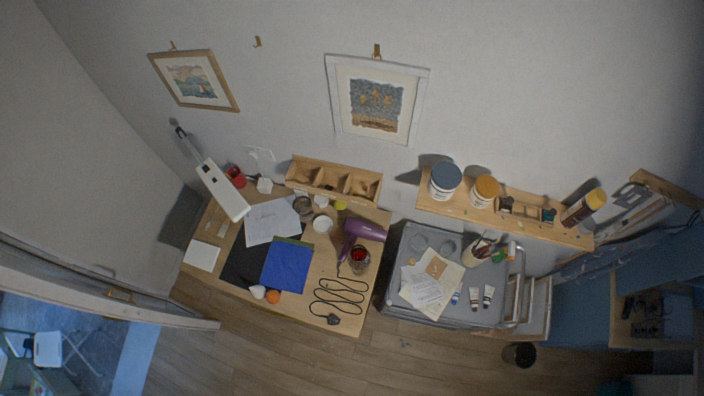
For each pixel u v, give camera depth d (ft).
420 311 3.748
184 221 6.511
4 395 2.566
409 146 2.785
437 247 4.193
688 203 1.835
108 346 5.310
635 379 4.183
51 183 2.687
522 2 1.247
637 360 4.920
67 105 2.677
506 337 5.448
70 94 2.671
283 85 2.505
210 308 6.103
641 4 0.863
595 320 3.723
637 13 0.921
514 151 2.423
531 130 2.126
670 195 1.838
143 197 4.947
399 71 1.997
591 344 3.594
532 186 2.781
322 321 3.487
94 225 3.726
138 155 4.568
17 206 2.101
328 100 2.556
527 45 1.490
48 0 1.520
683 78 1.035
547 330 4.176
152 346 5.485
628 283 3.202
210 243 3.990
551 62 1.519
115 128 3.819
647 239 2.480
